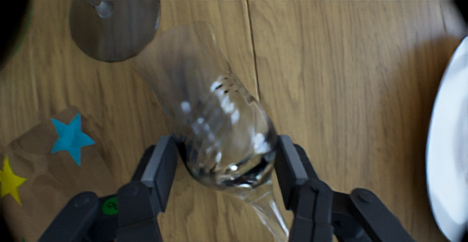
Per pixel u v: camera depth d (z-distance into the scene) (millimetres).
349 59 148
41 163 146
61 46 139
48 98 142
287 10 143
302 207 80
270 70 147
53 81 142
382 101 152
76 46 140
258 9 143
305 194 85
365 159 156
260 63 146
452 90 136
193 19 142
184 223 155
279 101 149
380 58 149
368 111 152
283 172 110
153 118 147
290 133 152
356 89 150
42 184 147
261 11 143
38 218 150
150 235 63
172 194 153
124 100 145
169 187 112
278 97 149
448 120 139
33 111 143
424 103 154
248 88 148
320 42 146
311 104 150
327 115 151
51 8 136
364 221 75
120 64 143
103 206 82
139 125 147
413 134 156
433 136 137
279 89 148
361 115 152
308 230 66
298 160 104
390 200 160
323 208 79
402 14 146
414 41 149
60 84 142
